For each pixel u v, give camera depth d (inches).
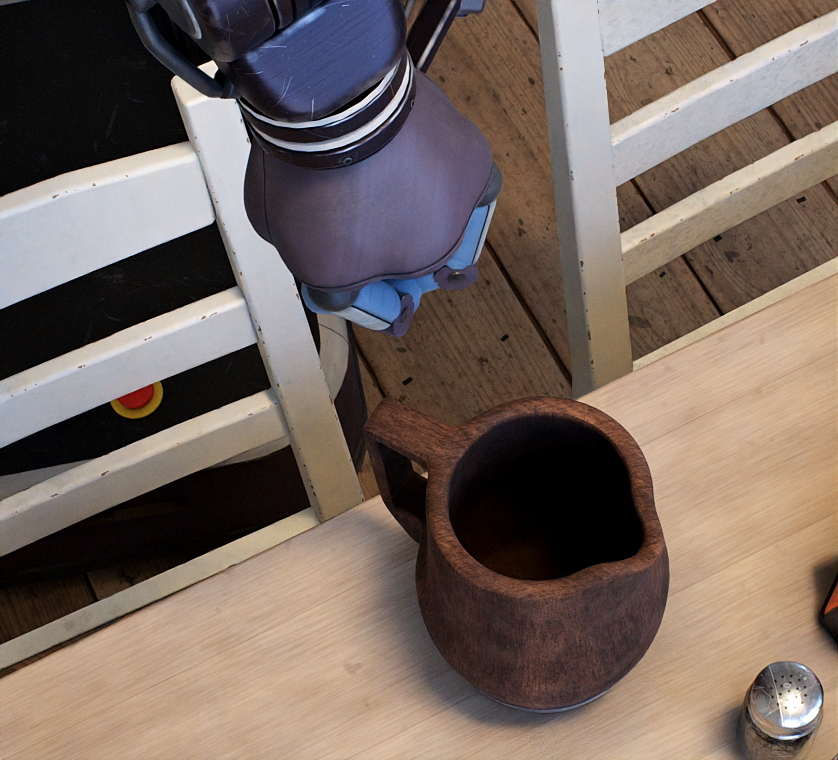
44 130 72.29
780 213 79.81
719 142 81.60
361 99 24.50
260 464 66.80
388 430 36.43
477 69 84.20
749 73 49.32
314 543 42.70
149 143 71.67
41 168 71.52
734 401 43.51
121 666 41.73
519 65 84.15
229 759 40.62
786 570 41.61
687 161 81.30
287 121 24.02
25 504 50.30
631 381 43.93
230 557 56.19
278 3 22.03
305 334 48.71
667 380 43.87
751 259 78.94
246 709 41.08
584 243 50.59
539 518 41.33
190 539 71.31
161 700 41.31
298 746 40.64
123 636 42.04
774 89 50.36
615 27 45.23
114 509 67.88
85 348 47.02
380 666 41.30
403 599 41.95
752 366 43.88
